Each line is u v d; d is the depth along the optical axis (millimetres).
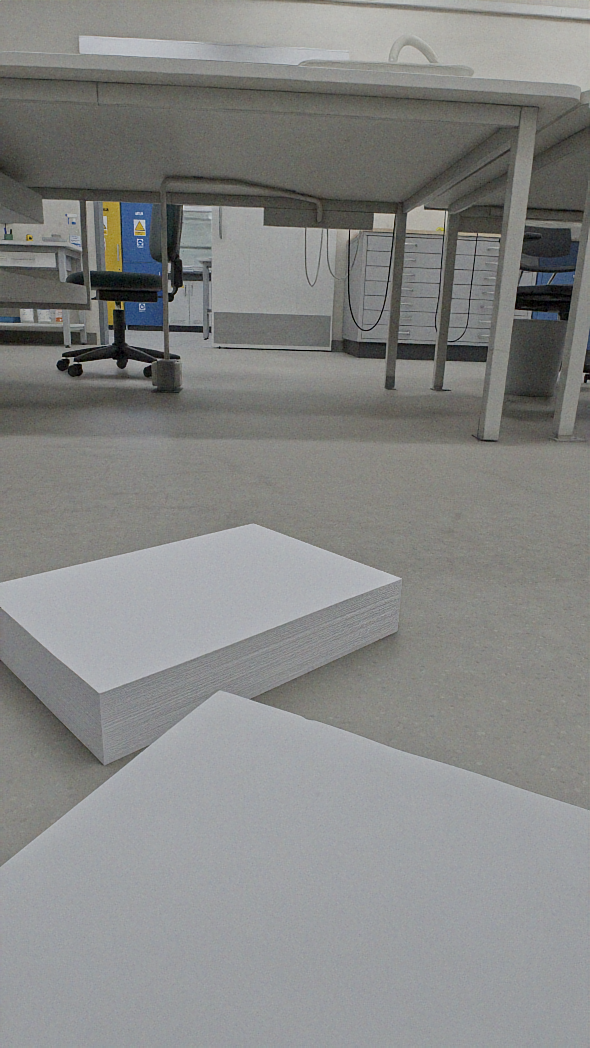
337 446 1489
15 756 423
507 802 310
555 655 577
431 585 722
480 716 484
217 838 283
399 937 239
